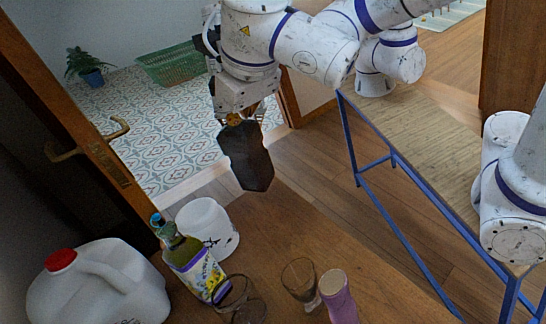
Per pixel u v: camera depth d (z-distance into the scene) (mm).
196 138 2452
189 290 776
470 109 2712
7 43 652
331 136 2445
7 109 1298
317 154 2281
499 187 622
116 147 2380
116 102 2895
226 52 549
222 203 1936
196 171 2161
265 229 913
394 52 1228
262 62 569
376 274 801
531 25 1568
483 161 803
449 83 3078
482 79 2554
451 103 2792
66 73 2952
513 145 662
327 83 548
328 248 862
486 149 817
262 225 924
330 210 1880
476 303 1447
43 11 2900
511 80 1785
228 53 548
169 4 3637
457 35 4074
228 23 507
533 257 652
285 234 899
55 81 723
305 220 936
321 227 916
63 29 3033
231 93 598
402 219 1821
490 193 658
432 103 1412
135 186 914
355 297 757
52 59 3035
